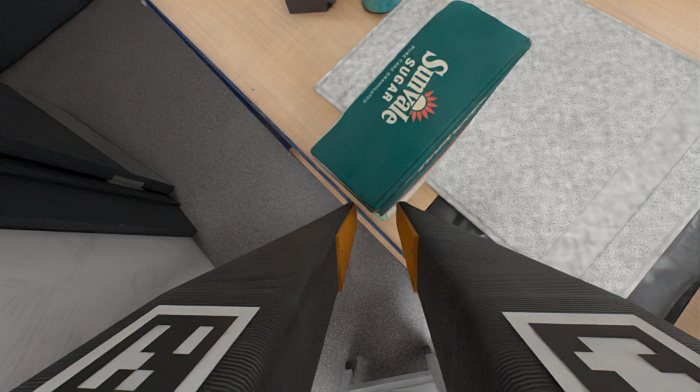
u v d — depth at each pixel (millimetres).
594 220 232
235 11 336
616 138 246
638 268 220
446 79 85
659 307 215
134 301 696
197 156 1256
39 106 1161
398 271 1042
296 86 301
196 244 1150
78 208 738
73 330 535
